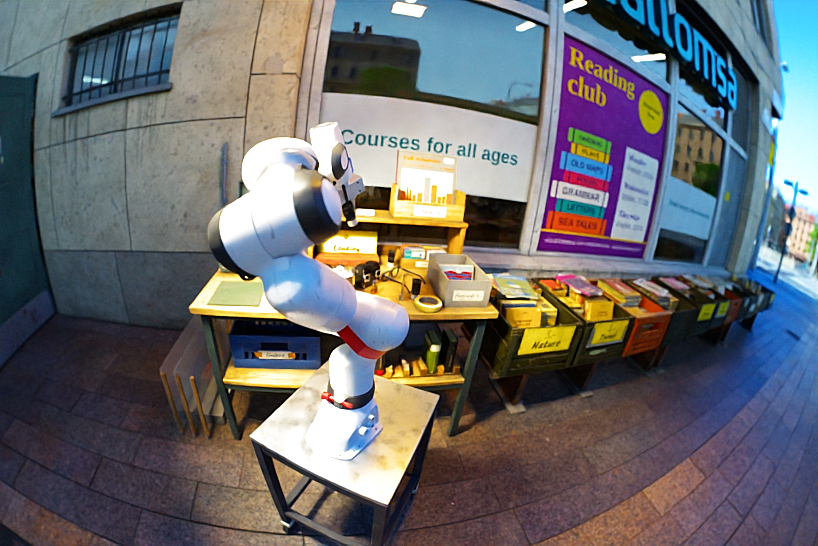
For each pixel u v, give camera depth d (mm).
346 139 2062
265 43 1497
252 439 711
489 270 2350
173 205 1719
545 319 1620
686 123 3194
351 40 4704
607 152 2479
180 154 1617
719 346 2448
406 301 1283
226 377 1193
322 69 1805
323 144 765
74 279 1642
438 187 1650
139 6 1098
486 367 1560
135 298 1852
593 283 2100
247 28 1425
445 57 5125
